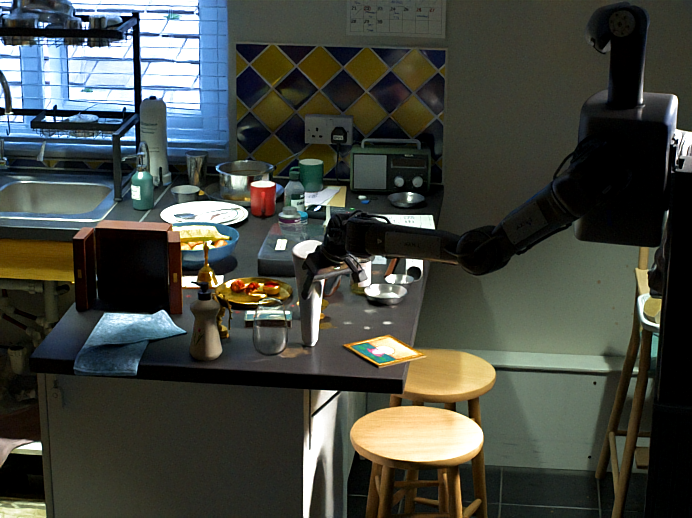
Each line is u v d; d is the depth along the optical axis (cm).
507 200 483.9
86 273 380.8
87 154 494.4
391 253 321.6
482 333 498.5
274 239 420.0
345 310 376.9
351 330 364.2
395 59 473.6
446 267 493.1
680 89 466.4
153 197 456.5
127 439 352.2
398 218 447.0
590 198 293.5
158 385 347.0
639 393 431.3
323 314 373.0
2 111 488.3
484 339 499.1
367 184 471.4
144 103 473.8
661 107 311.0
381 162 469.0
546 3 463.4
